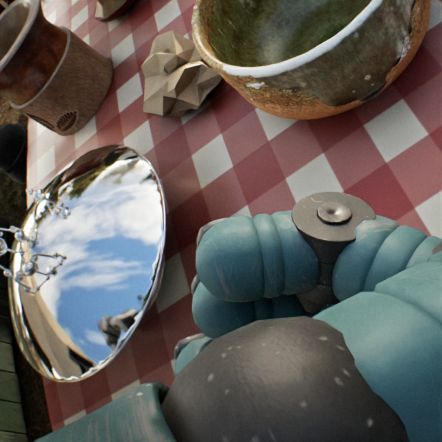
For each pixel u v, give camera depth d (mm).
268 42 306
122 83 392
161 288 279
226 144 309
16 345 1603
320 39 297
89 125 387
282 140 291
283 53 303
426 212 235
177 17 401
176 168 319
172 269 282
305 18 311
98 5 439
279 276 75
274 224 79
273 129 298
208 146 315
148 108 324
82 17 489
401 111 266
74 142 386
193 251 282
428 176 243
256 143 299
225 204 287
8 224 1943
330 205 83
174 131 336
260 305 85
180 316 265
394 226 81
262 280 74
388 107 271
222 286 73
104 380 266
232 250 73
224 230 76
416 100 266
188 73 311
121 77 397
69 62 360
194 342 91
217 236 75
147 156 337
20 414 1387
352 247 76
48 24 353
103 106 390
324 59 211
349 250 76
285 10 312
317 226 78
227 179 295
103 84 392
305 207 83
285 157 285
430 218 232
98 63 392
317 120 287
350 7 300
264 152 293
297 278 76
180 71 308
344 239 76
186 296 269
